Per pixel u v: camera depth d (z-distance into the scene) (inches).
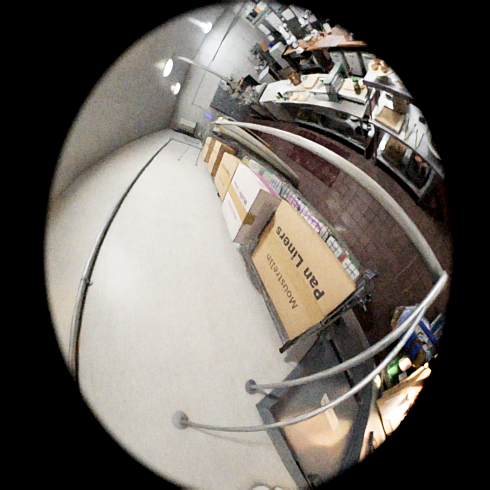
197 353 14.52
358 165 53.96
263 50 85.70
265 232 22.01
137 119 40.74
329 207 74.21
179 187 39.79
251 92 102.34
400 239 35.07
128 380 6.65
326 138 70.84
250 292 27.95
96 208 14.35
